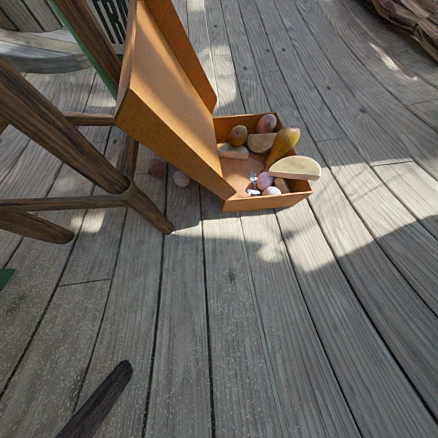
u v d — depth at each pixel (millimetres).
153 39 300
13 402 303
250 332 330
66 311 349
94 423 238
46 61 726
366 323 346
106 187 221
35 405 299
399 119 630
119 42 370
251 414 288
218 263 390
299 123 645
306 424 288
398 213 460
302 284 372
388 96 692
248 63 856
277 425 285
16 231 320
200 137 352
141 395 296
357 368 317
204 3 1151
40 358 321
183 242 415
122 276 378
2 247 412
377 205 471
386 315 354
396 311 358
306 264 393
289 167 404
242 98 732
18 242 419
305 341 328
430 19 767
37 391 305
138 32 260
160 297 358
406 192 490
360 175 521
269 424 285
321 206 470
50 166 528
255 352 317
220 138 594
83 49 419
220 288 365
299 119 656
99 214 453
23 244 415
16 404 302
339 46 882
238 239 420
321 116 660
